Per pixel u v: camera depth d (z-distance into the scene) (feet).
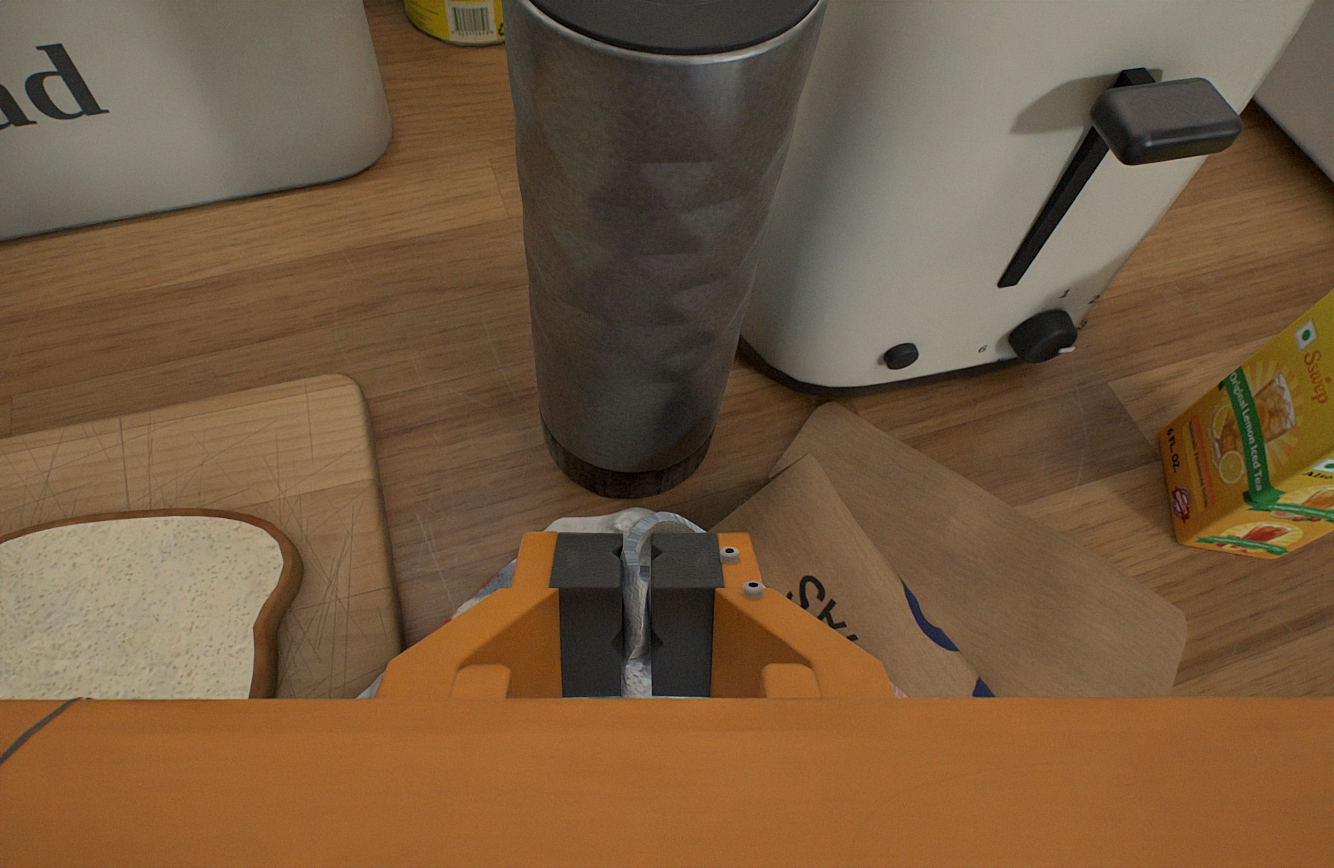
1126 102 0.727
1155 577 1.090
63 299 1.185
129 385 1.125
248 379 1.142
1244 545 1.087
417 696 0.295
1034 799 0.224
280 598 0.907
